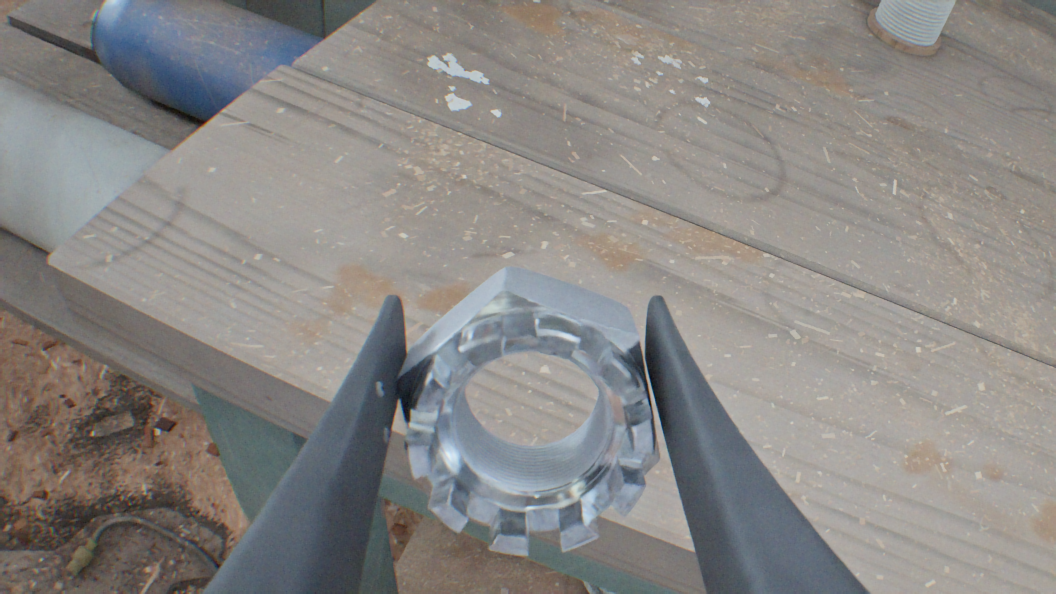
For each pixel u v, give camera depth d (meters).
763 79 0.539
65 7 0.988
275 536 0.086
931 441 0.367
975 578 0.323
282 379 0.290
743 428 0.341
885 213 0.477
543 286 0.155
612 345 0.146
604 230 0.396
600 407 0.166
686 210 0.425
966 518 0.343
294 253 0.328
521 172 0.406
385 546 0.583
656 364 0.154
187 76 0.839
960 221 0.495
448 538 0.910
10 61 0.886
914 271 0.448
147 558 0.930
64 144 0.660
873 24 0.638
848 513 0.327
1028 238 0.507
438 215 0.369
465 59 0.457
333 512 0.095
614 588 0.428
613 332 0.148
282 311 0.307
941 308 0.433
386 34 0.452
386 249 0.346
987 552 0.333
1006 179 0.548
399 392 0.141
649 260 0.391
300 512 0.091
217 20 0.850
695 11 0.577
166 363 0.309
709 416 0.125
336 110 0.395
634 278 0.380
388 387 0.133
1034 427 0.393
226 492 1.022
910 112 0.569
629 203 0.415
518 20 0.502
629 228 0.402
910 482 0.347
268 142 0.366
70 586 0.866
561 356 0.136
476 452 0.154
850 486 0.337
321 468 0.099
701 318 0.376
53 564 0.873
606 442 0.155
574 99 0.462
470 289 0.346
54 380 1.027
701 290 0.388
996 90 0.640
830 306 0.408
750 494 0.108
